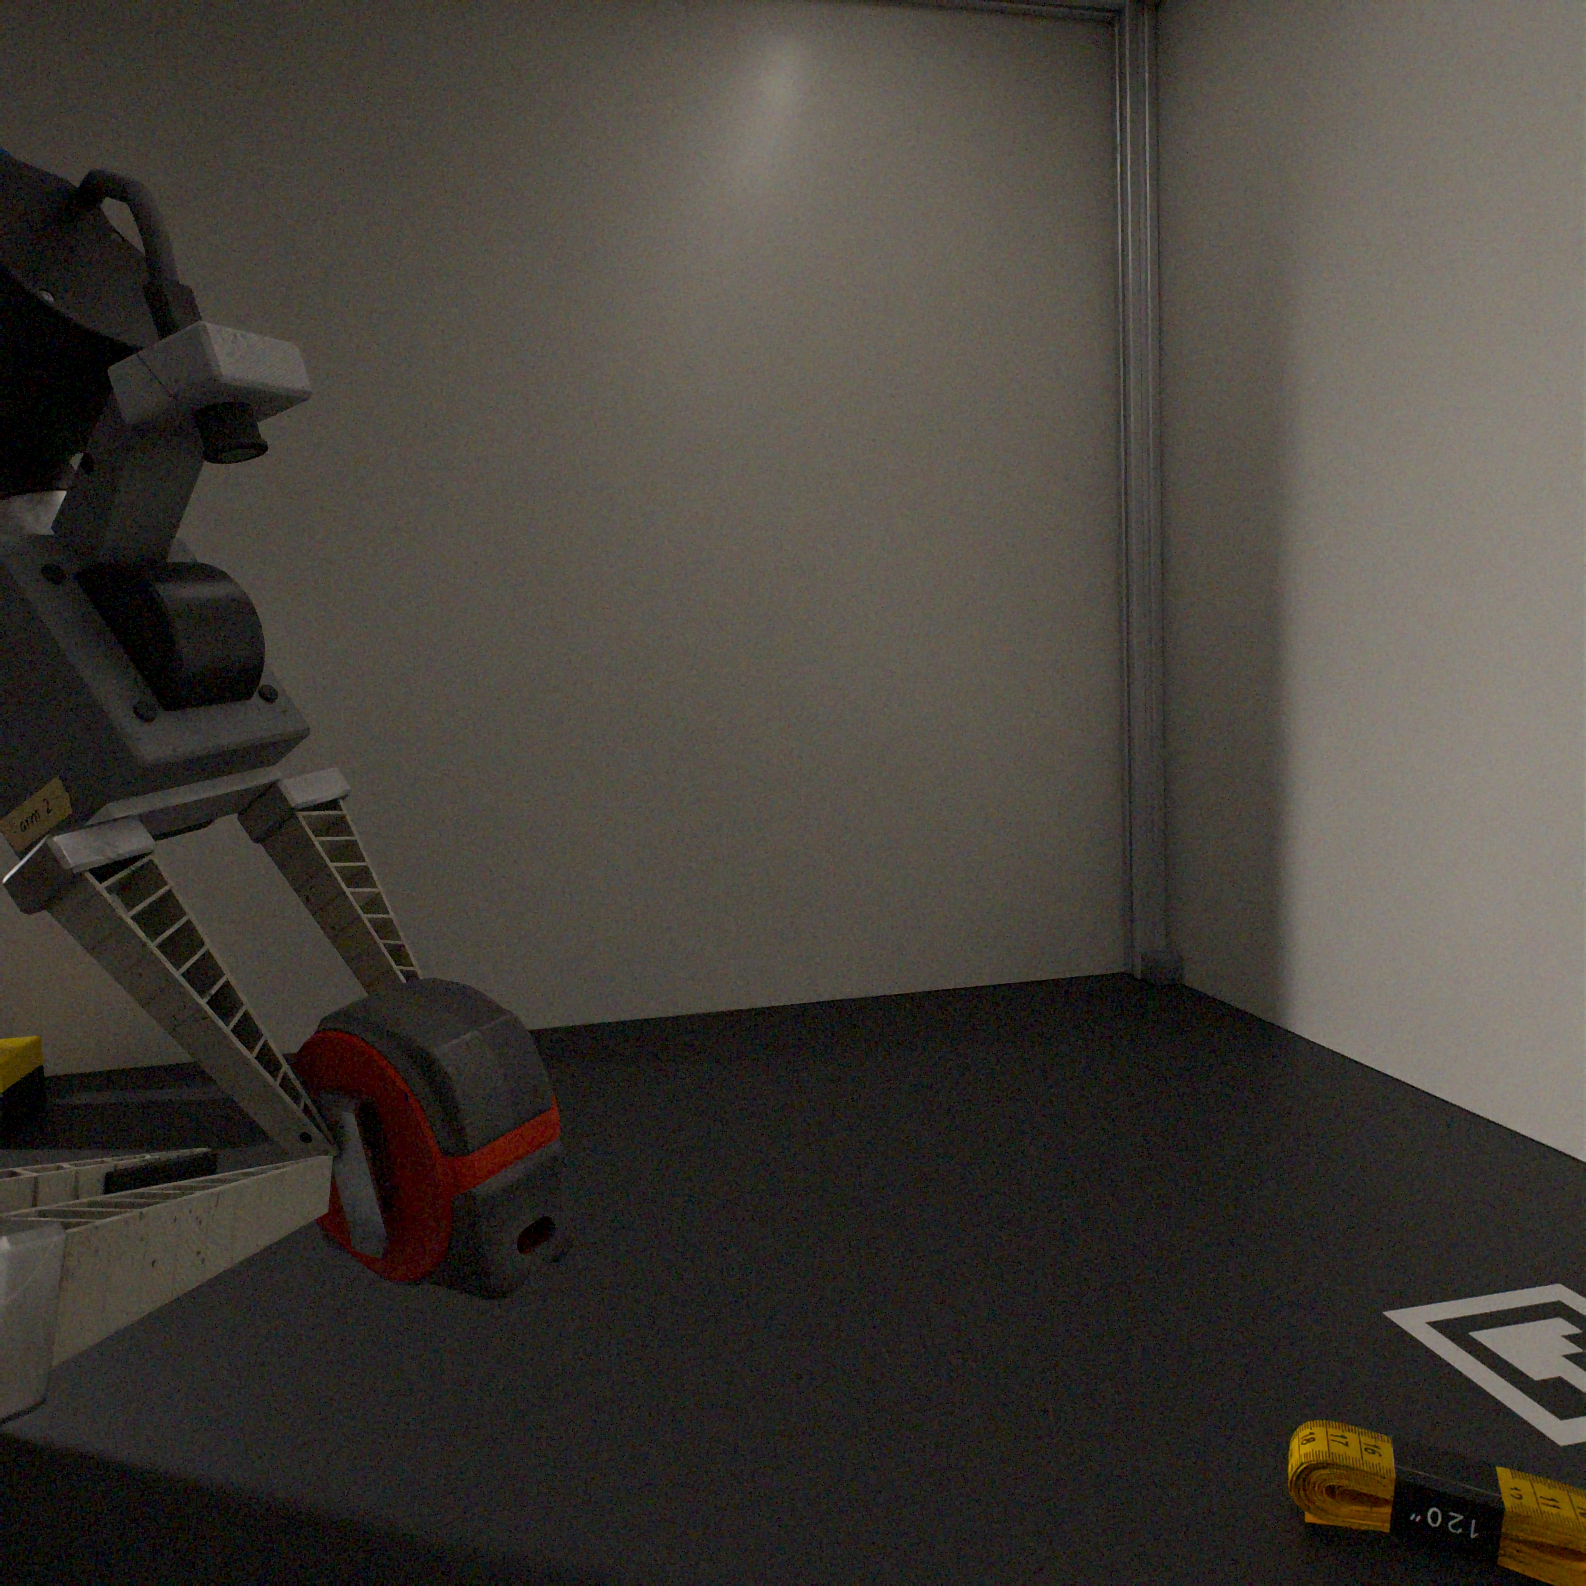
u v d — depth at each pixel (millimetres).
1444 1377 464
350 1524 404
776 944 1045
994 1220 615
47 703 312
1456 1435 429
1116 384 1072
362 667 952
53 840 293
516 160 948
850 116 1004
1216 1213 613
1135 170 1032
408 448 947
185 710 327
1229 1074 825
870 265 1017
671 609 1003
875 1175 677
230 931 946
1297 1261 560
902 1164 691
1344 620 829
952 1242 592
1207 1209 618
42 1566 390
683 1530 395
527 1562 383
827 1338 509
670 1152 723
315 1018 965
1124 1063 857
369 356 936
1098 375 1070
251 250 911
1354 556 816
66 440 333
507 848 988
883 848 1060
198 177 900
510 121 945
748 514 1011
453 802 976
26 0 866
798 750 1036
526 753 985
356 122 921
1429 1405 447
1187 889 1055
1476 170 694
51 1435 461
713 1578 373
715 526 1005
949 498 1049
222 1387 489
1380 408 783
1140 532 1059
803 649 1030
